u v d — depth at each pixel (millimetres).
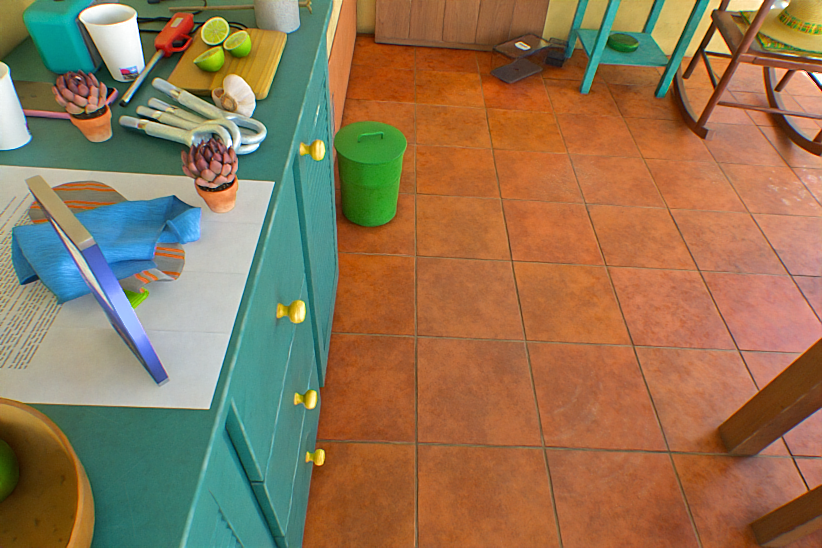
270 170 637
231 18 913
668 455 1345
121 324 377
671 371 1519
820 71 2036
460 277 1707
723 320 1668
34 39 699
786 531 1131
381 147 1662
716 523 1238
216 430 415
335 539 1155
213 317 484
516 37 2788
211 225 565
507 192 2025
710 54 2490
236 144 629
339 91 2131
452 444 1324
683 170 2210
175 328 473
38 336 457
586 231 1905
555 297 1679
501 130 2318
